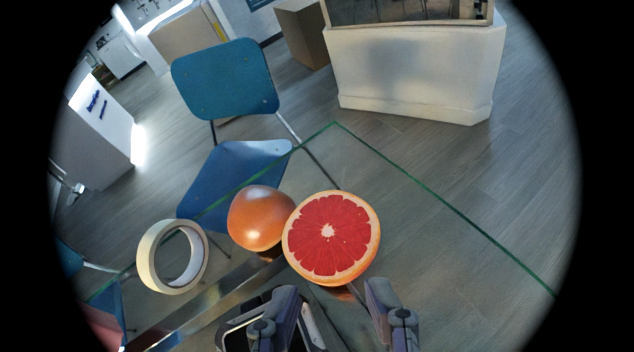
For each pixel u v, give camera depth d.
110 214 1.780
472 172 1.066
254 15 2.482
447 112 1.231
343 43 1.234
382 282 0.116
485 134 1.161
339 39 1.225
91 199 2.048
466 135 1.194
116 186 2.006
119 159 1.962
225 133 1.901
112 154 1.902
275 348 0.087
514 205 0.917
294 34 1.941
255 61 0.677
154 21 3.107
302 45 1.943
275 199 0.301
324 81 1.908
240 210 0.297
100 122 1.851
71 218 2.002
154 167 1.959
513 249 0.826
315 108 1.725
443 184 1.079
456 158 1.136
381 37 1.099
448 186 1.065
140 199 1.753
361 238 0.242
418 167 1.174
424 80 1.169
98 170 1.902
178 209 0.846
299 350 0.202
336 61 1.357
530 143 1.048
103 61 4.160
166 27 1.345
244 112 0.847
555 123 1.057
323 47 1.939
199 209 0.822
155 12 2.979
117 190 1.958
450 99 1.175
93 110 1.831
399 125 1.378
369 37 1.131
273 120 1.798
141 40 3.165
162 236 0.265
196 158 1.822
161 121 2.489
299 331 0.212
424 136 1.275
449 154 1.161
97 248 1.586
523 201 0.912
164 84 3.279
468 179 1.053
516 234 0.852
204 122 2.129
